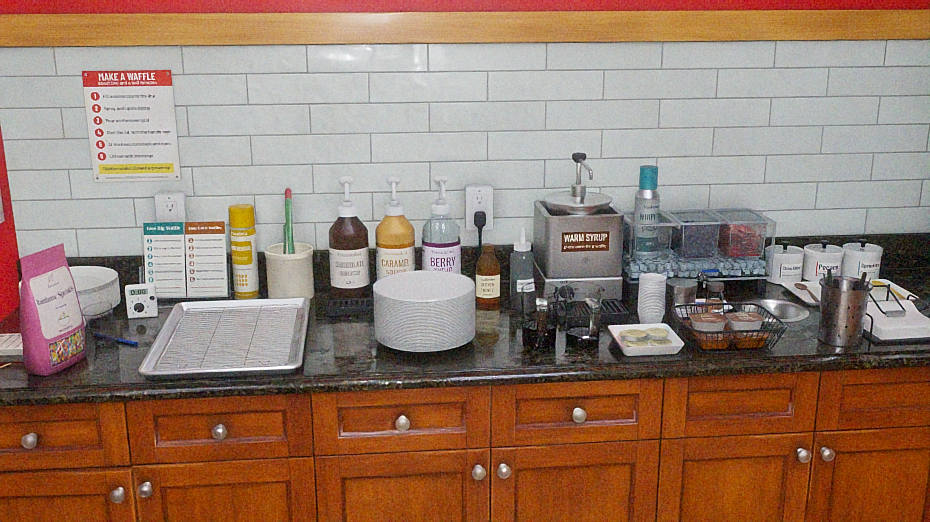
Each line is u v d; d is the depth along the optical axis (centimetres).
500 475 204.2
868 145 259.1
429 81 242.3
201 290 241.6
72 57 232.1
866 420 212.4
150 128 238.2
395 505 207.3
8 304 248.1
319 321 227.4
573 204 232.3
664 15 242.5
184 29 231.7
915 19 249.4
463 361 202.6
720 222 240.6
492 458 205.6
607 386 203.7
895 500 220.0
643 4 243.2
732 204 259.8
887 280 253.6
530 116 247.4
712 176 257.0
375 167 247.1
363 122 243.5
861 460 216.1
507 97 245.5
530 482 209.0
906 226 266.8
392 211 236.3
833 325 211.3
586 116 249.0
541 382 198.7
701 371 201.6
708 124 252.9
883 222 265.8
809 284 252.3
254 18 232.6
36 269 192.8
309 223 249.5
